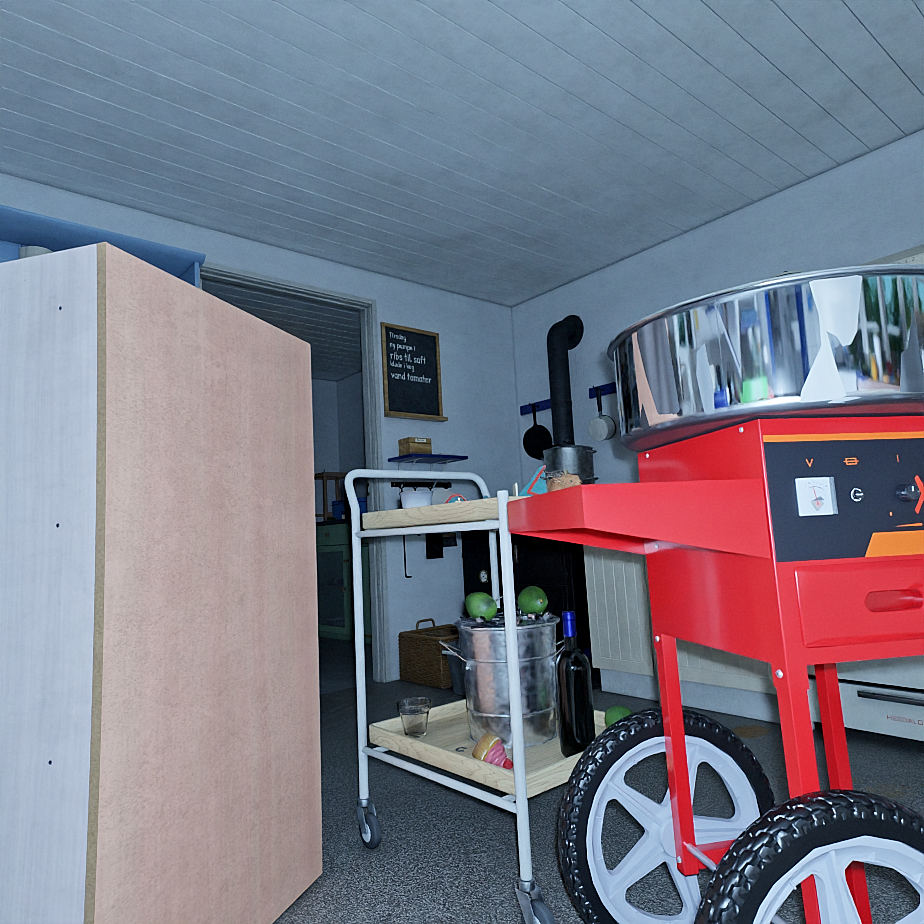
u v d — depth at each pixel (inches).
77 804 37.87
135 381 42.33
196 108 89.63
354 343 195.83
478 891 54.20
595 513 31.65
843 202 112.59
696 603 40.15
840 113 98.99
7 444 42.00
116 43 78.22
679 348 36.54
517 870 57.14
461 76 85.84
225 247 124.01
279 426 57.32
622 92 90.79
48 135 94.28
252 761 50.26
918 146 104.97
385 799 74.05
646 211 124.57
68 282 41.76
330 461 234.81
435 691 124.10
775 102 95.27
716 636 38.25
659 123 98.13
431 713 69.47
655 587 44.96
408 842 63.41
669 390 37.12
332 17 75.57
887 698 81.87
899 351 32.54
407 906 52.65
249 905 48.84
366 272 143.96
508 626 49.27
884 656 33.89
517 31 78.97
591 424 146.02
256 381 54.68
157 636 42.30
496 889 54.35
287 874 53.42
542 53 82.70
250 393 53.75
